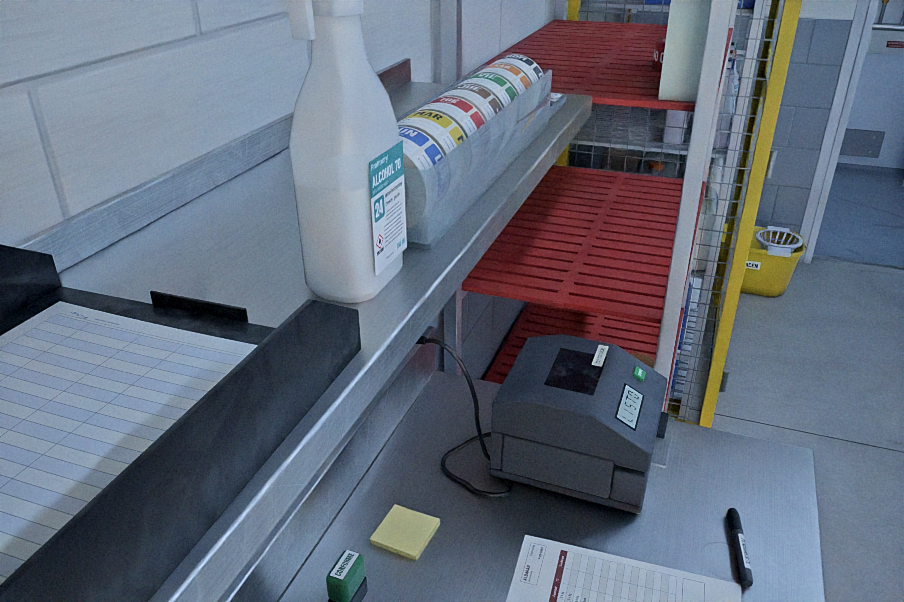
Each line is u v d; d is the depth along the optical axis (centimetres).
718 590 98.7
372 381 47.9
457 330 151.4
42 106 55.9
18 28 53.0
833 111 348.7
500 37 160.3
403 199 55.1
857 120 498.6
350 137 47.8
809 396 285.3
